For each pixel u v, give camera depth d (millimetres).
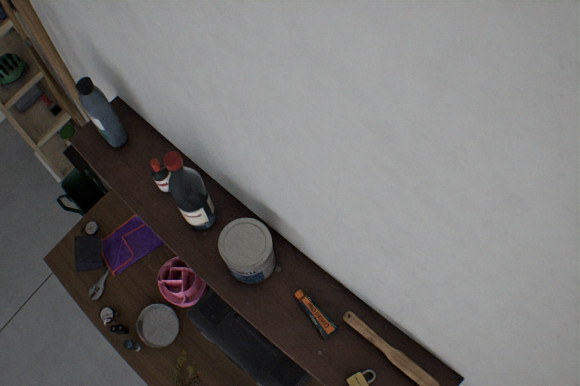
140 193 1115
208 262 1031
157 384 1331
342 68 428
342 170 590
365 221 657
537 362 575
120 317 1434
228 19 507
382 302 893
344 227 735
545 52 251
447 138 392
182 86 793
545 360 551
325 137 557
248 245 922
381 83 403
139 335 1369
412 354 923
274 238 1056
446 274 591
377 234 661
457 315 666
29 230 2503
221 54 589
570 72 246
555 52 245
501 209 404
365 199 604
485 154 368
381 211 596
